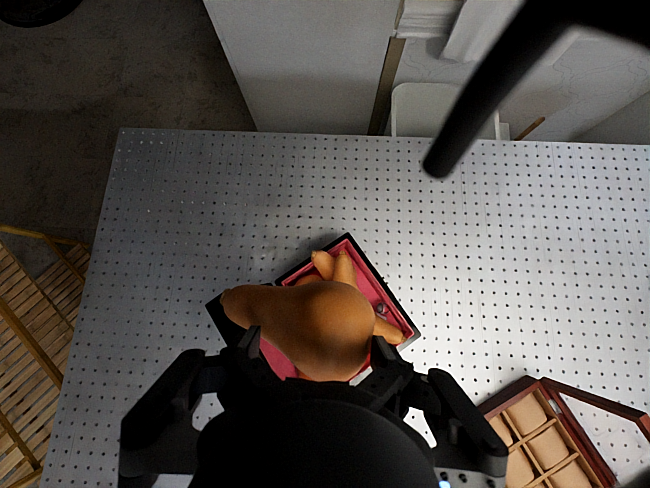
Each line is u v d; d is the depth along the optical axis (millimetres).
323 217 666
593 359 590
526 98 1187
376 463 62
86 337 620
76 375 603
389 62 1040
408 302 622
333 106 1304
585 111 1245
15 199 1596
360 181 684
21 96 1740
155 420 101
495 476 100
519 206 663
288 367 470
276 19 907
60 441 577
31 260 1520
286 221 666
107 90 1737
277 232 661
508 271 631
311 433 68
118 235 667
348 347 175
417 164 690
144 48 1798
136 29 1831
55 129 1686
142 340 616
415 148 699
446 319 612
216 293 634
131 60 1780
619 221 650
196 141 715
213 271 645
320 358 172
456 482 101
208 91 1721
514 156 689
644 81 1068
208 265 648
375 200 673
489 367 590
